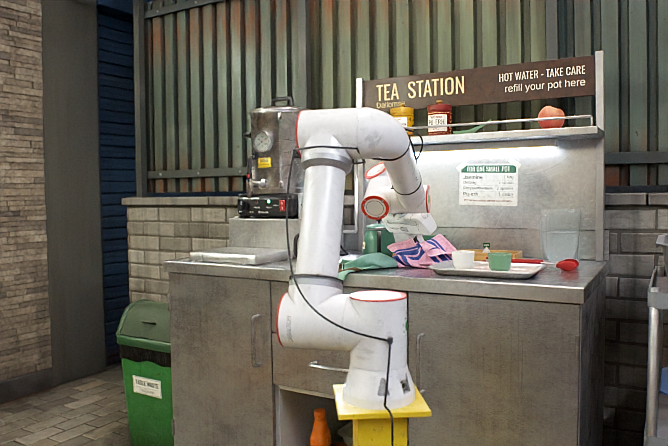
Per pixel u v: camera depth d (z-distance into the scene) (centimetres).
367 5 250.8
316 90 266.0
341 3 257.1
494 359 154.0
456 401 159.7
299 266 126.0
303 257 125.8
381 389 116.4
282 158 220.1
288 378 187.7
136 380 254.3
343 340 118.5
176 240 298.3
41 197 335.2
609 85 204.9
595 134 176.0
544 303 147.0
